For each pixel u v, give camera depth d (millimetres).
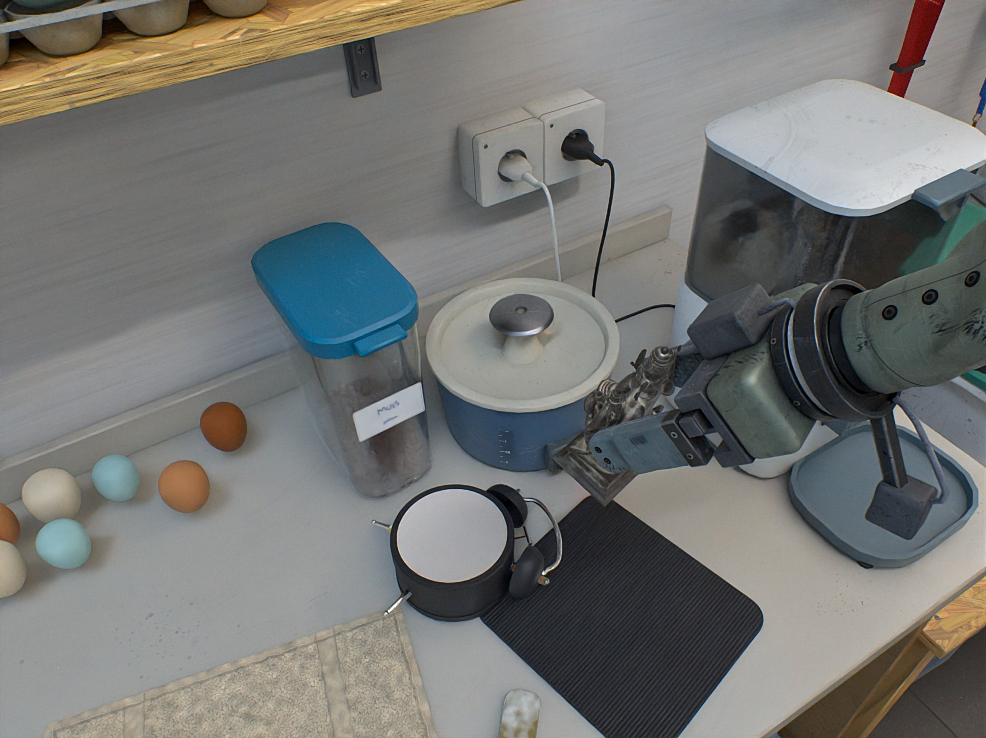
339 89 720
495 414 713
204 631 670
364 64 714
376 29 459
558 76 844
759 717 597
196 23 440
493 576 634
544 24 794
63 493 692
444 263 922
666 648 637
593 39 838
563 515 745
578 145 837
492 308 750
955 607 993
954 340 287
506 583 671
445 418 848
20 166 618
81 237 678
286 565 716
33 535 753
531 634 651
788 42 1005
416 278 913
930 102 1273
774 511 739
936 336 300
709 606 663
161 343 785
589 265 1037
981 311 276
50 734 606
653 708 601
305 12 446
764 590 677
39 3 385
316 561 718
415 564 640
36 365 728
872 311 325
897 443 363
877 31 1088
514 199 919
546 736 593
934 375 313
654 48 891
